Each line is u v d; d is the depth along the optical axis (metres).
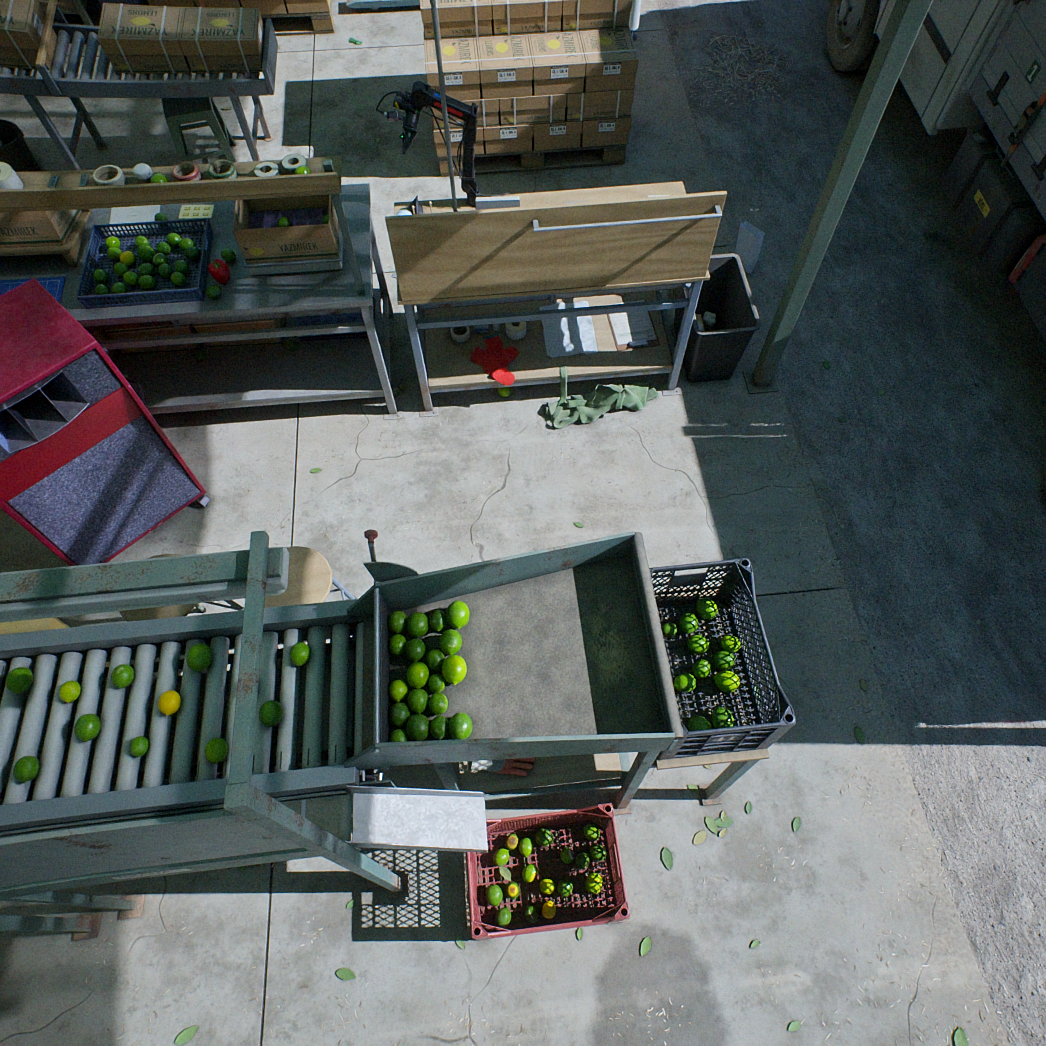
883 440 3.986
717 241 4.698
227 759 2.281
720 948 2.882
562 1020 2.774
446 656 2.369
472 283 3.326
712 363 4.034
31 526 3.173
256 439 3.992
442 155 4.847
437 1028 2.763
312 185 2.852
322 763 2.424
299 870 3.009
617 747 2.119
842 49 5.382
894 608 3.537
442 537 3.714
